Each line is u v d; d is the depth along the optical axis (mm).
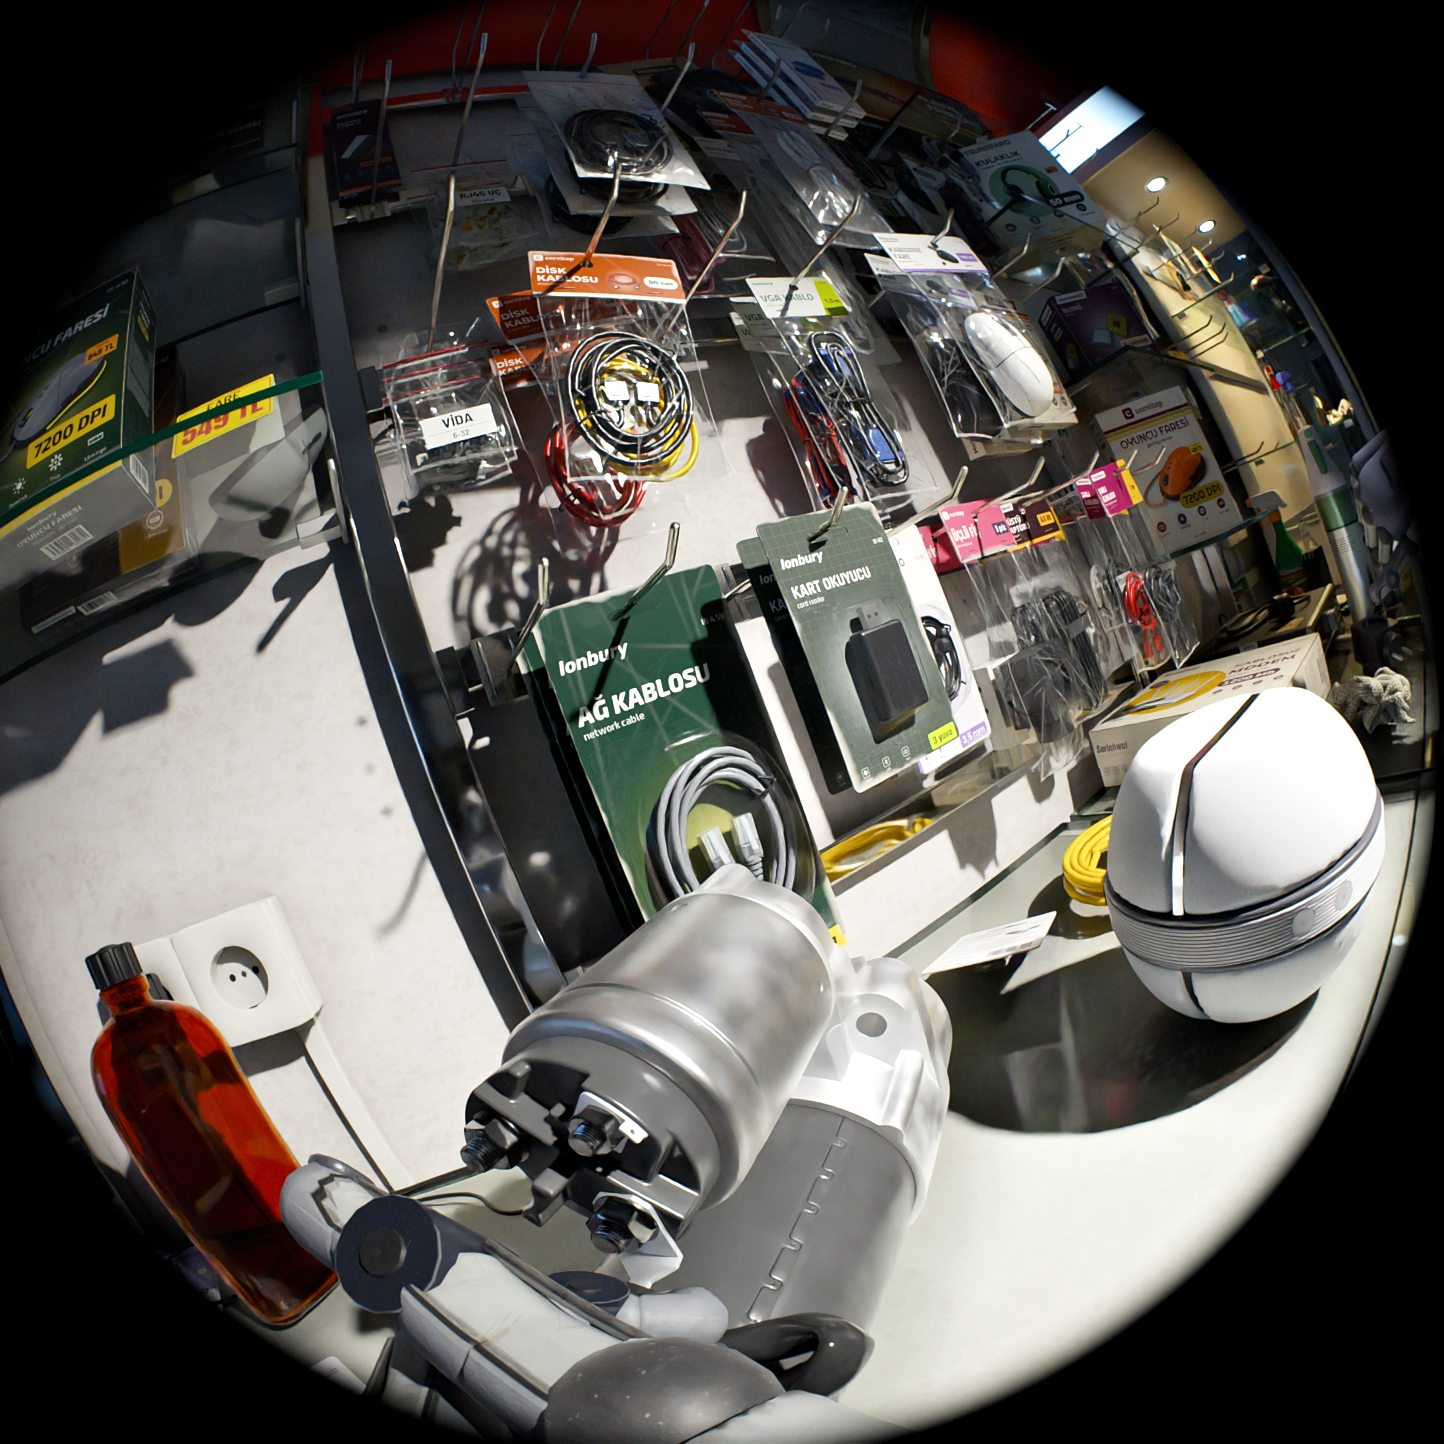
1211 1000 190
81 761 332
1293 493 1162
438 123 508
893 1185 169
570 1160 119
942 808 546
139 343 254
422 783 428
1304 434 456
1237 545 954
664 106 441
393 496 447
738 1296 117
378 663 428
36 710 318
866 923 528
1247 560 992
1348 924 151
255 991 338
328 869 395
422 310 474
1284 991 166
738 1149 127
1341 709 357
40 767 315
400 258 473
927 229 709
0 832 289
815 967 187
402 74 487
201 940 319
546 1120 127
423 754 403
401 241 475
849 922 523
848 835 510
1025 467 707
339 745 411
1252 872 173
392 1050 387
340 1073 361
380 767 419
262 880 376
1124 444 683
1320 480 461
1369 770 166
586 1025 137
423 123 502
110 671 350
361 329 453
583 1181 120
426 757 403
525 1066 131
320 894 390
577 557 491
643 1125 116
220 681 384
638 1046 132
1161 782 222
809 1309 116
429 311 476
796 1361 99
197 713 375
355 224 460
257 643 398
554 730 392
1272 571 1064
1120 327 659
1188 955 195
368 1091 375
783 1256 131
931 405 662
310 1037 359
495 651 436
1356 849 151
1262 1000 173
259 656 397
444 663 421
